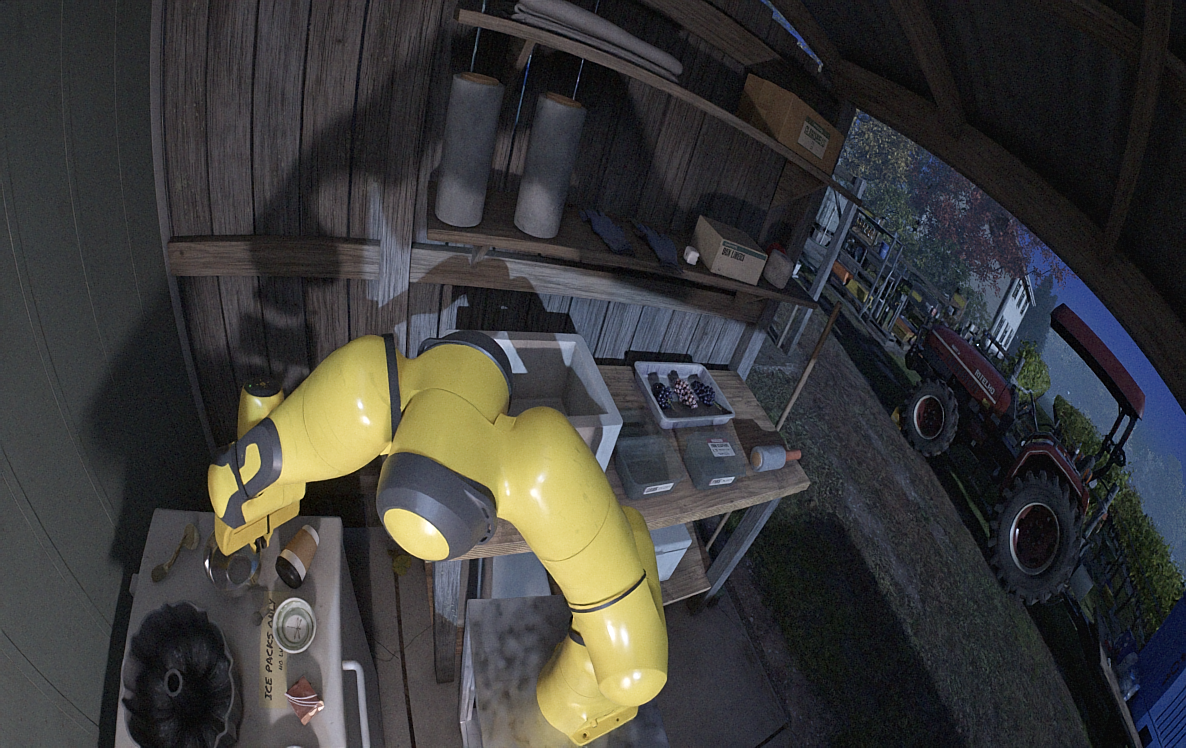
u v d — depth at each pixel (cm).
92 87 27.3
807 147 104.4
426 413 36.6
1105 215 49.7
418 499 32.3
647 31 100.5
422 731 119.4
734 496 126.3
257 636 54.7
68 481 30.7
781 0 109.5
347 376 35.4
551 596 89.8
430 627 147.4
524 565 152.4
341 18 70.2
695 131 122.7
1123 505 543.4
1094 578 427.6
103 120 33.5
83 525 34.0
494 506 38.1
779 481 139.3
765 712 164.0
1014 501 289.2
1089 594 367.2
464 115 71.6
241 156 73.6
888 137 1700.0
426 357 42.4
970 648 221.3
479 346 43.8
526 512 39.1
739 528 166.6
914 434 423.8
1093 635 212.6
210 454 102.2
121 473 49.9
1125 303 45.0
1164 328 33.2
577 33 70.9
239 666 49.3
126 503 50.9
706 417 141.9
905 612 232.4
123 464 51.0
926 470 400.3
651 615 49.1
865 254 1064.8
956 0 54.7
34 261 20.4
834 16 111.7
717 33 102.8
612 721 73.3
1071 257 60.4
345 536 156.7
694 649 179.6
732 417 148.3
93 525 37.4
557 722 69.3
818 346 148.5
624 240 104.6
